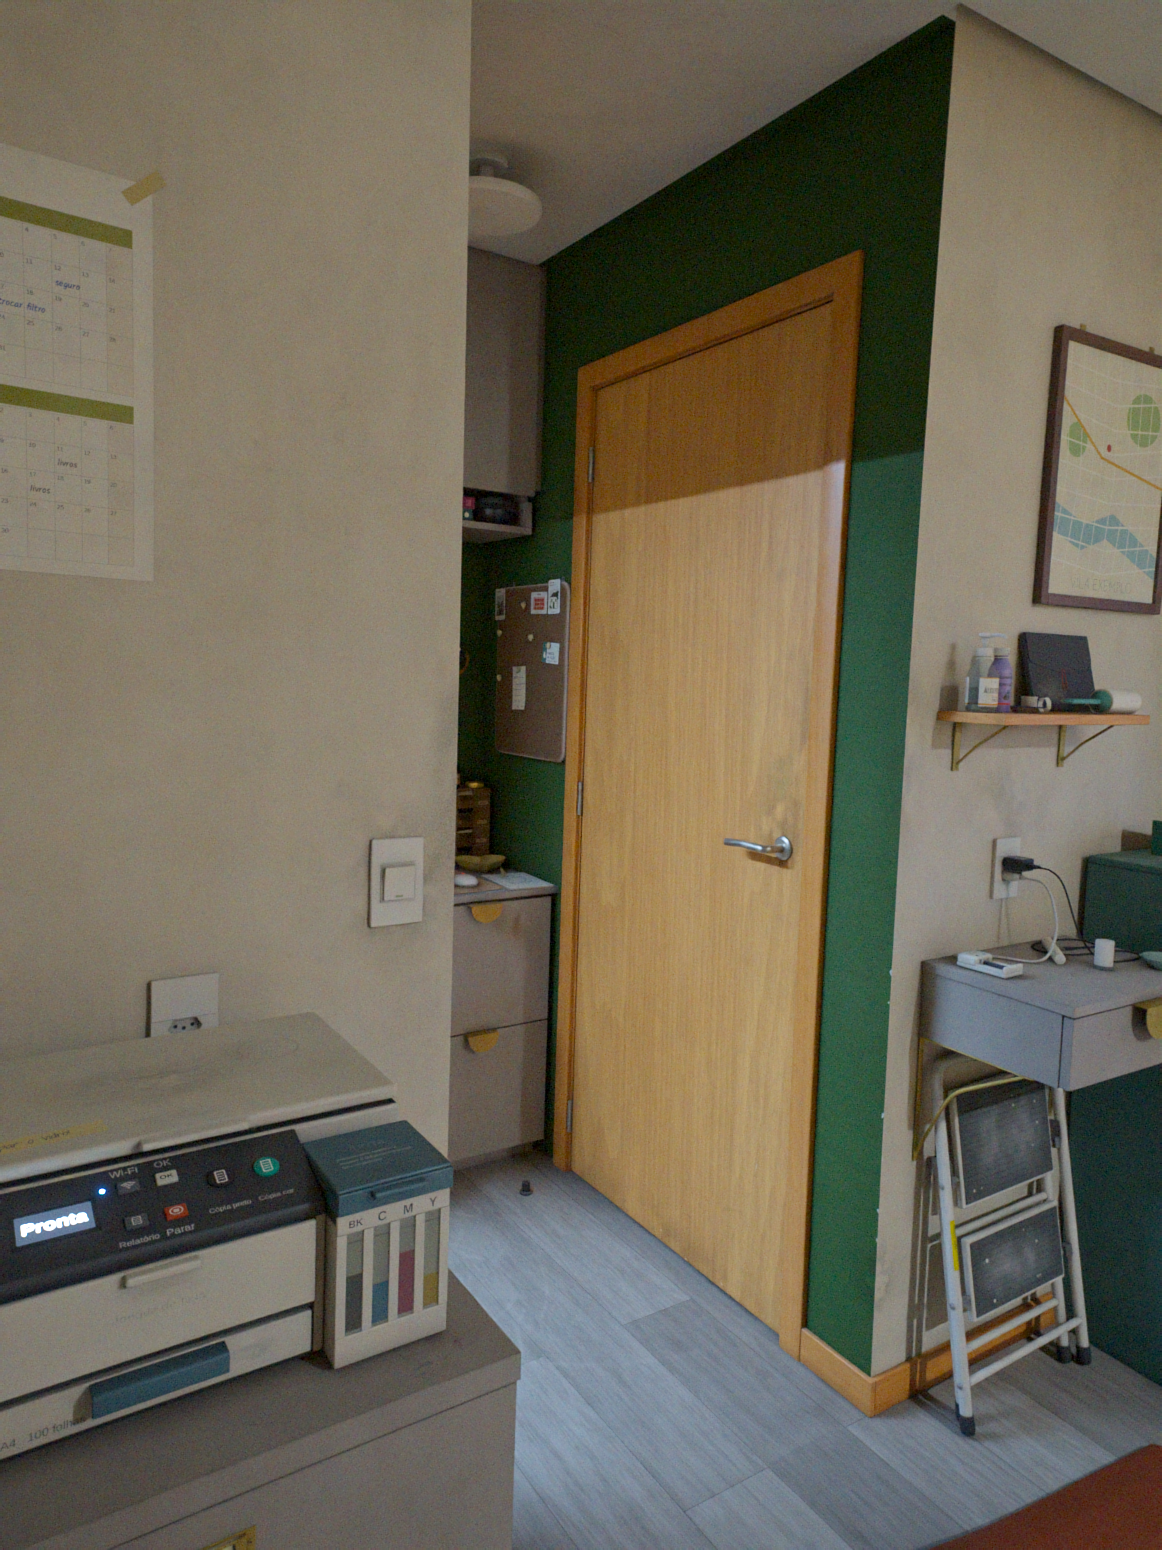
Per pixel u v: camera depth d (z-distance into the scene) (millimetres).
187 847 1219
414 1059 1405
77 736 1146
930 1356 2063
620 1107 2669
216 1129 924
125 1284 802
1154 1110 2099
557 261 2828
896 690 1896
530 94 2023
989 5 1732
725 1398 2016
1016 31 1798
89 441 1126
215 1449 810
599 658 2707
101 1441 816
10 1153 871
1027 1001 1779
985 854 2037
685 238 2377
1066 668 2072
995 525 1960
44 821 1136
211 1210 868
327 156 1235
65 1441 816
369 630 1314
